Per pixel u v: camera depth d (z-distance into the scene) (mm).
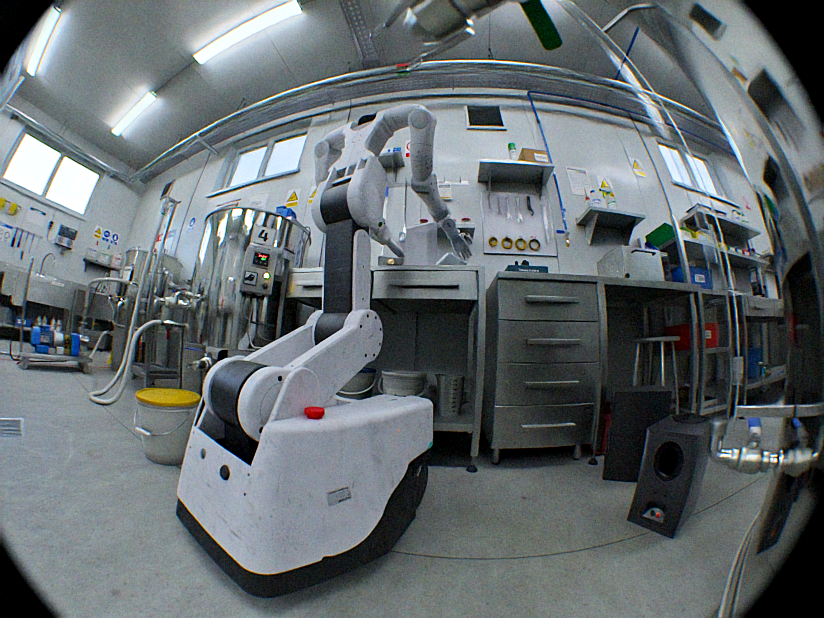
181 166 2808
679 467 336
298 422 409
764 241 1028
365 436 476
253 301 1157
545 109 1816
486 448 1225
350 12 1161
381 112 852
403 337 1719
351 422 470
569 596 245
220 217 1207
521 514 599
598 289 979
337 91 2003
